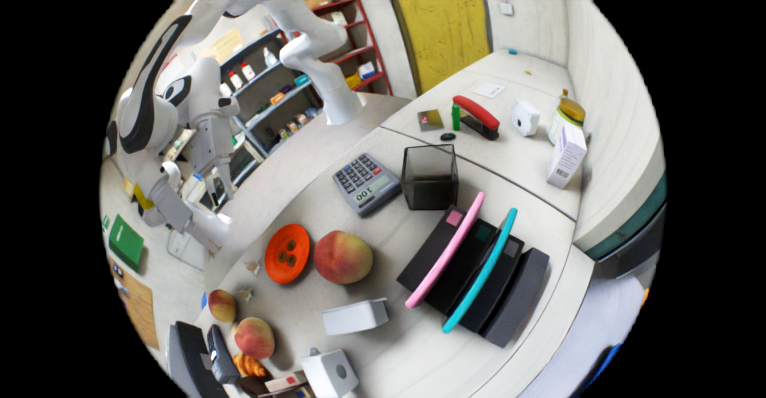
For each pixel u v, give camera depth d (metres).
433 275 0.153
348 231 0.307
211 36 0.599
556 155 0.203
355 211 0.305
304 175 0.528
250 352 0.141
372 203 0.305
